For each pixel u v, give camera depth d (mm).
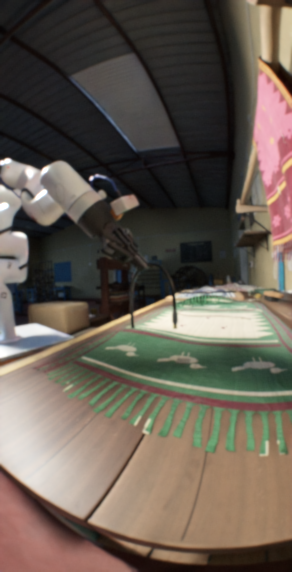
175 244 7599
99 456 117
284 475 75
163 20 493
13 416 147
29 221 7312
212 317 626
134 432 149
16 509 260
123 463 112
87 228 359
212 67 1288
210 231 7142
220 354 321
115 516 60
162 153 3711
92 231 360
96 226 353
